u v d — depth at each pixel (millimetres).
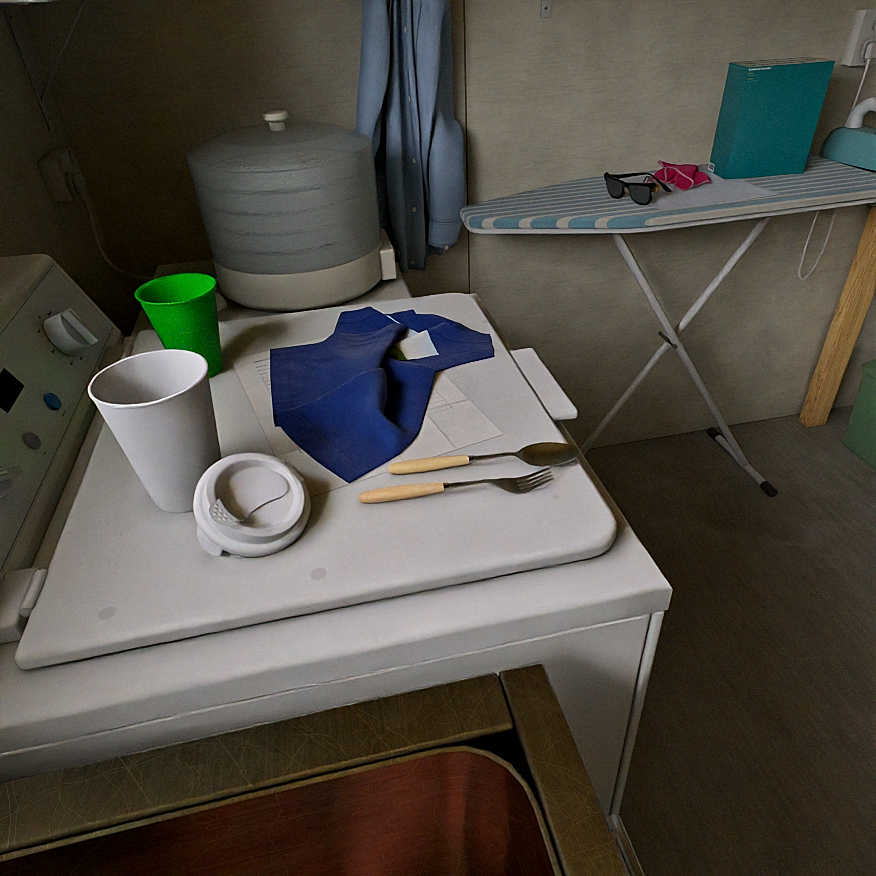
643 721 1386
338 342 788
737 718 1384
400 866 476
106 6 1266
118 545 539
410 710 446
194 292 752
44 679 463
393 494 560
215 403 714
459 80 1463
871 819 1219
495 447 626
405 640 479
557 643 519
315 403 674
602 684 566
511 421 661
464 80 1465
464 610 494
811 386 2160
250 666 464
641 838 1205
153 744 482
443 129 1414
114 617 478
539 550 513
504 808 431
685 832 1211
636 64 1523
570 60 1488
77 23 1272
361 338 808
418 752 423
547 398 699
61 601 493
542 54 1469
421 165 1502
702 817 1230
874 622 1567
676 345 1708
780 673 1466
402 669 495
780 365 2137
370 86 1323
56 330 732
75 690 454
